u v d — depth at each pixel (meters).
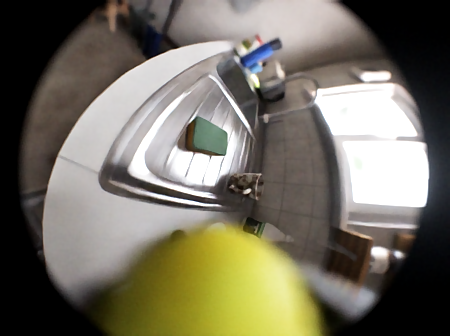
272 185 0.434
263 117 0.463
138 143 0.093
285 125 0.505
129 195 0.084
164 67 0.096
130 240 0.077
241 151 0.326
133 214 0.088
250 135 0.395
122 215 0.076
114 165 0.071
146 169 0.108
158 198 0.116
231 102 0.269
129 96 0.072
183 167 0.157
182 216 0.151
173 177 0.143
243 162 0.340
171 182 0.139
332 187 0.235
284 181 0.399
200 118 0.142
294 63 0.516
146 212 0.103
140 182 0.098
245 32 0.383
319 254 0.169
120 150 0.075
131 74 0.063
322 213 0.232
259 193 0.253
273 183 0.435
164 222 0.123
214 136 0.171
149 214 0.106
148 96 0.092
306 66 0.476
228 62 0.310
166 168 0.133
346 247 0.093
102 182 0.059
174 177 0.144
